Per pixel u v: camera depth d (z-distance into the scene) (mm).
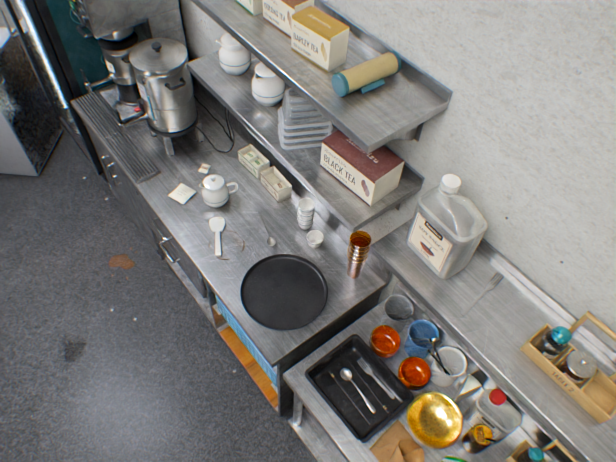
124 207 3248
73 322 2950
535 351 1328
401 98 1387
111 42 2433
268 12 1550
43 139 3650
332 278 2139
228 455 2557
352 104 1365
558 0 1026
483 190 1457
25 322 2939
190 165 2489
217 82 1931
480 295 1467
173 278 3148
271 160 2460
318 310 2042
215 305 2597
